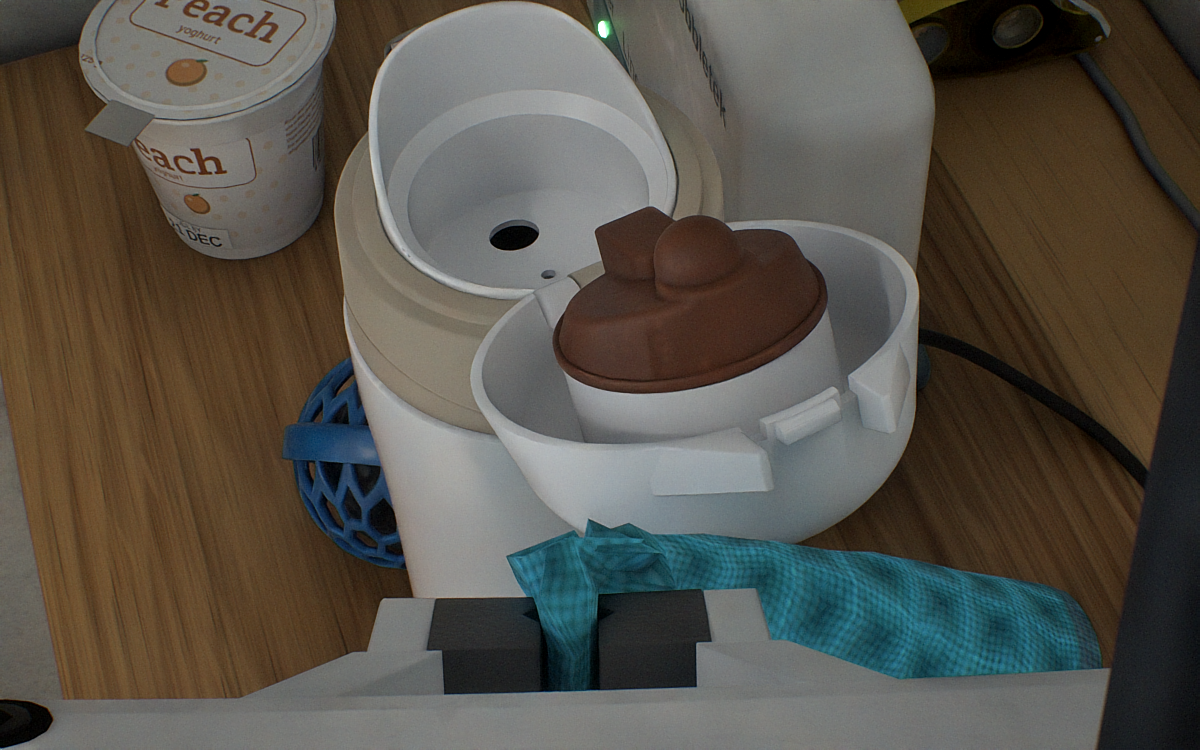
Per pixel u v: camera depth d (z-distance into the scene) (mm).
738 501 256
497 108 334
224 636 499
